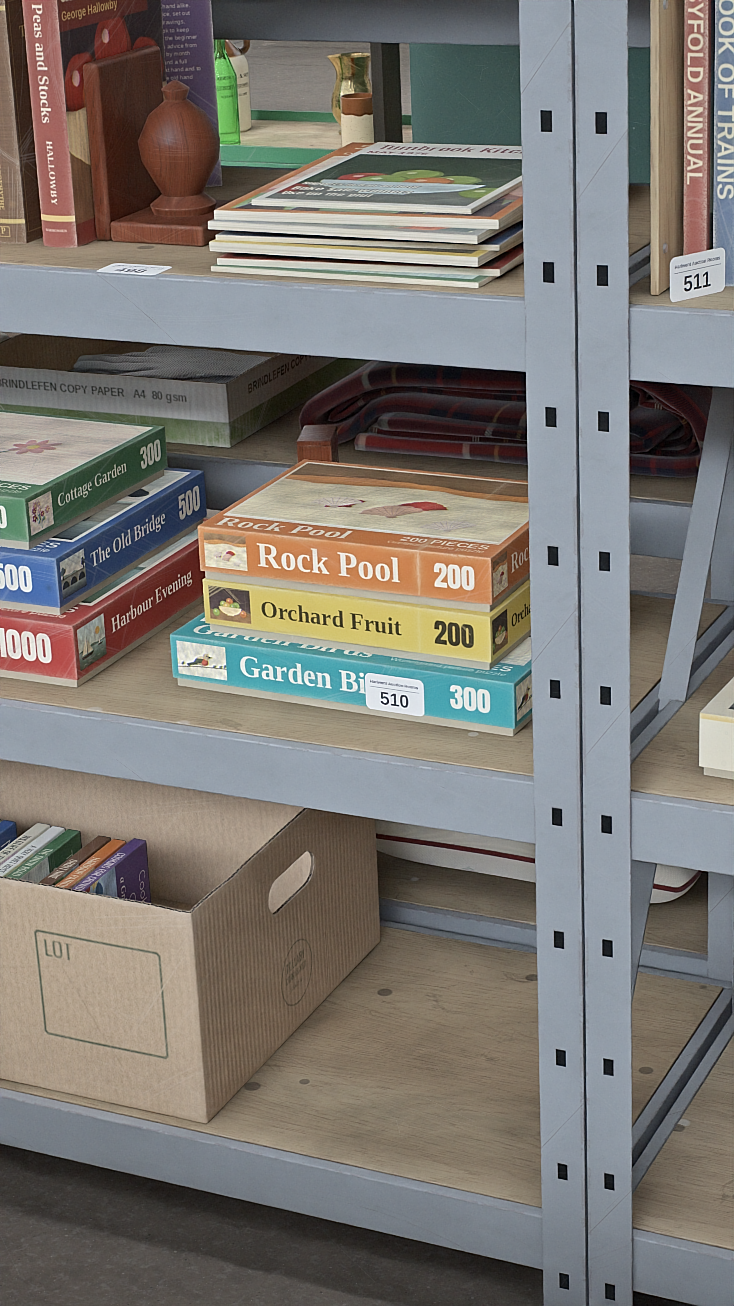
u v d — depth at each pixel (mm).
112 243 1923
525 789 1825
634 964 1924
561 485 1725
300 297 1764
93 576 2068
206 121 1914
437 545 1910
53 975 2112
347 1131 2080
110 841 2296
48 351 2650
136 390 2424
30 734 2004
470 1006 2267
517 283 1740
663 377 1668
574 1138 1911
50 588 2023
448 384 2306
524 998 2277
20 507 2019
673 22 1649
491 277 1750
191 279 1797
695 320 1645
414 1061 2181
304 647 1970
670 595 2177
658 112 1643
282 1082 2158
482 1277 2085
